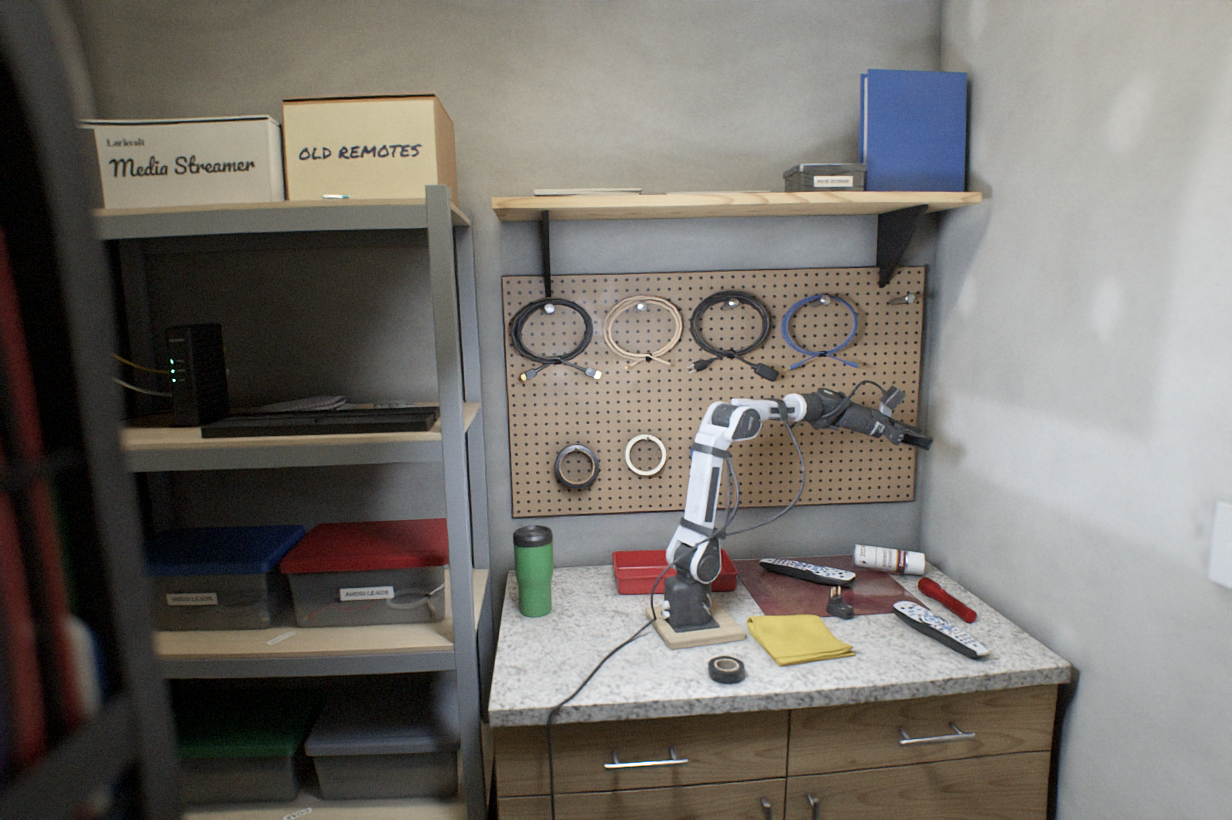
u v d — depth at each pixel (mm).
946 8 1539
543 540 1424
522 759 1181
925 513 1742
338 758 1596
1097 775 1185
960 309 1561
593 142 1557
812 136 1587
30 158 302
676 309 1570
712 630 1346
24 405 298
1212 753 1007
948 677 1186
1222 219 944
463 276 1549
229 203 1152
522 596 1453
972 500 1539
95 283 333
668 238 1603
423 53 1502
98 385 333
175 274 1542
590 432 1644
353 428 1251
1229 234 936
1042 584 1307
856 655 1273
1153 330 1038
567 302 1553
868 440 1694
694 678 1212
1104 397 1140
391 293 1582
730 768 1211
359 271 1569
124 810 357
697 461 1351
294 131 1223
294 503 1647
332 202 1164
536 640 1357
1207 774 1020
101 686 339
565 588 1592
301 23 1473
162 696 375
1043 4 1247
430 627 1378
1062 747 1257
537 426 1633
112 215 1141
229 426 1249
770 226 1615
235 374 1588
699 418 1656
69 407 321
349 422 1262
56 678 312
